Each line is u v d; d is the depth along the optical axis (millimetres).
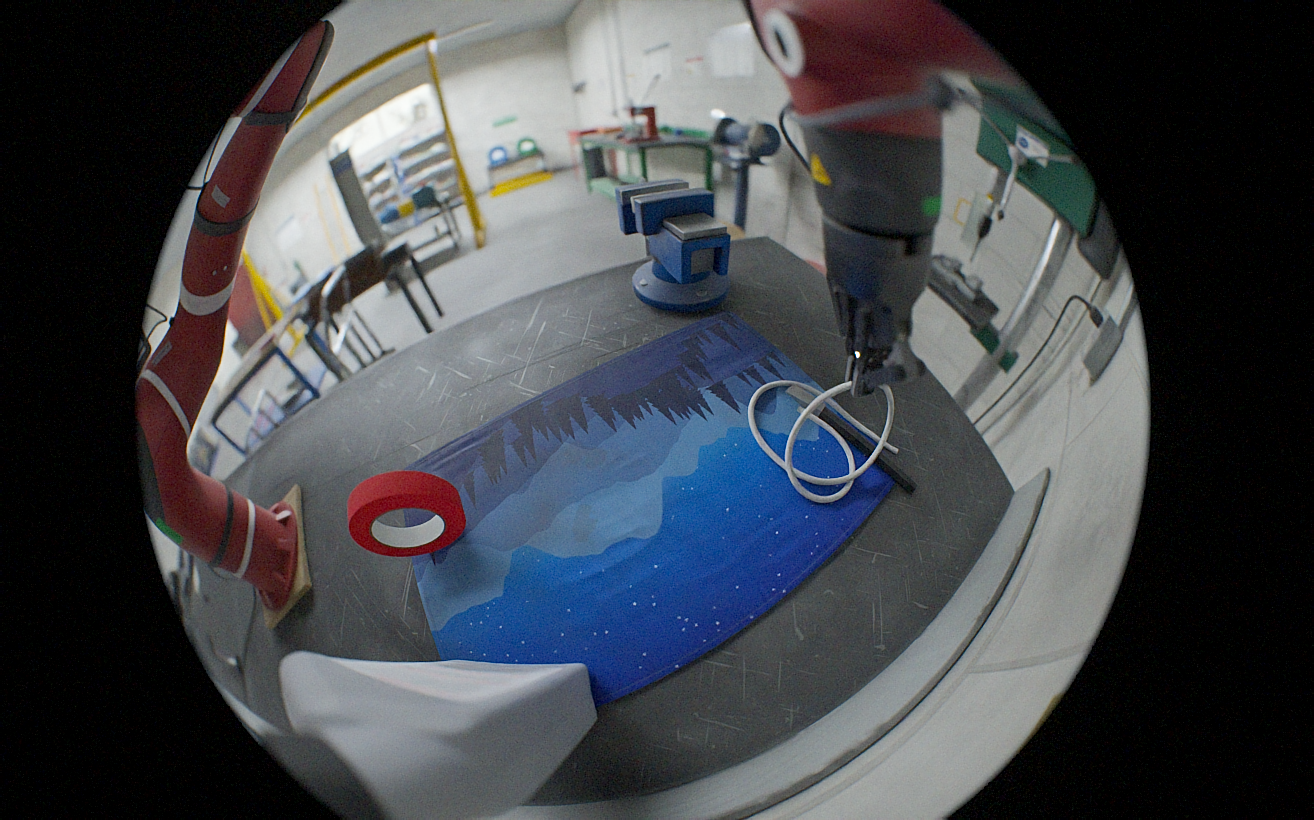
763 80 1127
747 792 95
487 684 120
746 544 269
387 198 4099
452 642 220
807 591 237
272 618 164
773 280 521
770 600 235
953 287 537
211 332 101
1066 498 95
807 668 192
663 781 138
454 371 446
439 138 3739
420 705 60
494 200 4502
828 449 317
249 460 379
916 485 259
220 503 124
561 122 4562
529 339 469
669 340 435
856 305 192
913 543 239
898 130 62
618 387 392
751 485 304
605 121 3567
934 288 548
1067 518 79
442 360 466
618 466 329
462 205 4879
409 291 1604
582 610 245
